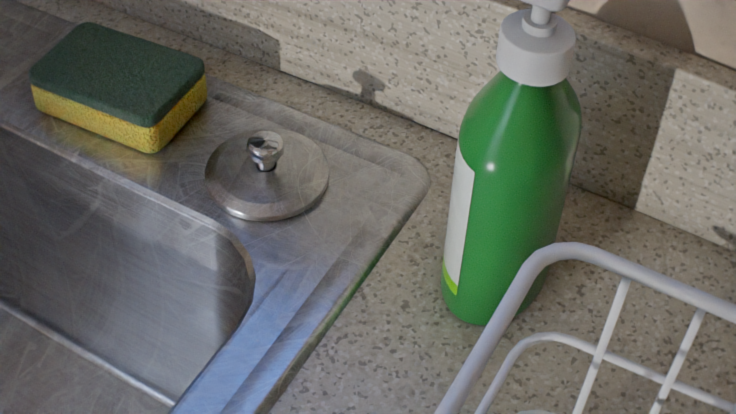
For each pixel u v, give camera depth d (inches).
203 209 20.58
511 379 18.03
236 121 22.48
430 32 20.76
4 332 27.25
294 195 20.56
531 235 17.16
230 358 18.04
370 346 18.46
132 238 22.21
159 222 21.26
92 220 22.66
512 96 15.70
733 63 18.35
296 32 22.73
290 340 18.30
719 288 19.63
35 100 22.29
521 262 17.60
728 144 18.68
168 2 24.26
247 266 19.71
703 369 18.22
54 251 24.54
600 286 19.60
